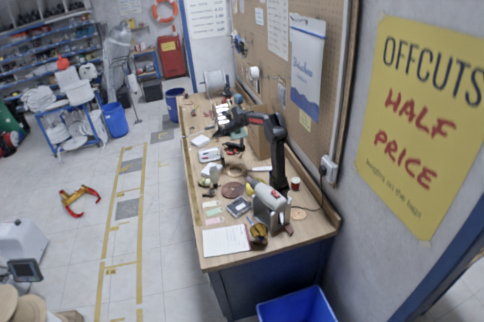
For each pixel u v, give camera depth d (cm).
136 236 228.1
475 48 40.1
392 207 77.5
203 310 170.4
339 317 133.6
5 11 416.7
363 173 90.8
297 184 135.6
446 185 55.3
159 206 258.9
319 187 131.4
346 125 95.6
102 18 500.6
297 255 123.4
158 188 281.8
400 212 74.0
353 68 82.7
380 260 88.7
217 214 128.6
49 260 205.1
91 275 194.0
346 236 112.3
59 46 497.7
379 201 84.4
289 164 157.1
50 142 338.4
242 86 252.2
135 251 214.4
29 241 193.6
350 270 113.3
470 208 49.1
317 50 88.0
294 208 128.1
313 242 114.9
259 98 196.5
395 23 58.9
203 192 142.3
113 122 364.5
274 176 124.2
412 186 67.3
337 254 124.5
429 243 63.2
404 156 68.5
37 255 200.1
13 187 299.5
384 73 68.7
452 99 48.9
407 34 56.2
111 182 295.5
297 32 99.4
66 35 486.5
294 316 150.3
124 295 180.1
